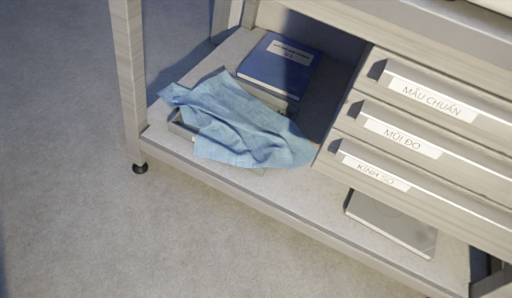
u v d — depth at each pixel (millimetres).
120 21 601
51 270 732
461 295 699
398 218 776
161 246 817
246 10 1189
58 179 877
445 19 370
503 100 422
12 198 819
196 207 906
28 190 841
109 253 781
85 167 917
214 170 785
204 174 800
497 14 409
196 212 896
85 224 814
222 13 1313
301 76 1069
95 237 798
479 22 380
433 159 477
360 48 1178
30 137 944
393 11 387
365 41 1155
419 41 415
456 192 529
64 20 1331
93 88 1118
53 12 1351
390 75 425
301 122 953
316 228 756
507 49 363
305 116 974
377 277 875
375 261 740
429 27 381
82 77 1142
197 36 1440
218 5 1298
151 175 943
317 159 619
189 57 1332
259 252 857
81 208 838
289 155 843
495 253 585
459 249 774
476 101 418
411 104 475
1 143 913
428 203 532
